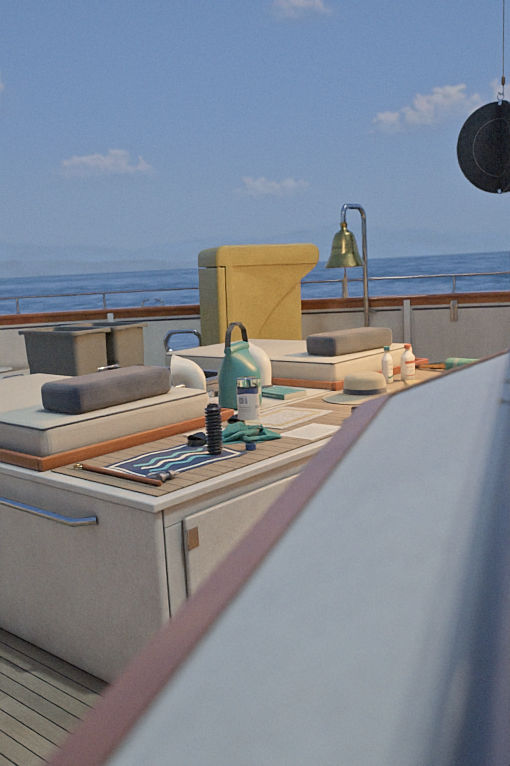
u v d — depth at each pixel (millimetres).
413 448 536
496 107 5032
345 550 393
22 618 2453
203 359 3994
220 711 285
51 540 2263
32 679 2238
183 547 2003
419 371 3802
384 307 5906
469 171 5087
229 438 2484
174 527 1973
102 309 6188
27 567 2382
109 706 330
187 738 277
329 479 567
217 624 379
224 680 310
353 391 3096
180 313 6179
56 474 2227
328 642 298
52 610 2322
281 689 278
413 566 331
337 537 421
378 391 3087
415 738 212
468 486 399
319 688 265
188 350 4233
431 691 231
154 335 6226
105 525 2068
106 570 2099
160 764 268
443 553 329
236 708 281
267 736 251
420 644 262
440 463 467
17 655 2384
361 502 466
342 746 225
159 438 2603
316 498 530
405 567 334
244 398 2321
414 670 247
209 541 2051
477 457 442
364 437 657
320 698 258
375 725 227
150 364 6267
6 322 6131
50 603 2324
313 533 450
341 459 615
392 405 746
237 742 256
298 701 264
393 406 737
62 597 2272
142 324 4326
